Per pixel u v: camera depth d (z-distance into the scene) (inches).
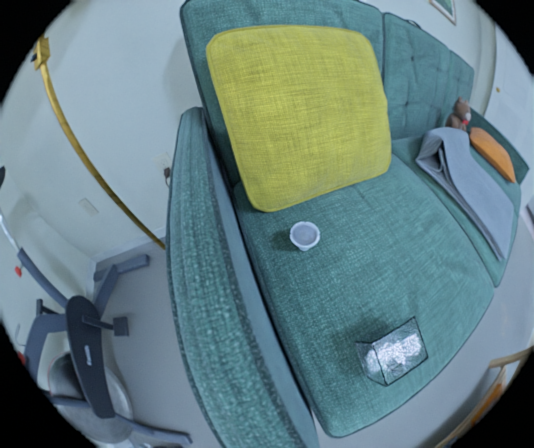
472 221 12.79
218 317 5.47
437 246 12.17
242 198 18.29
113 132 17.41
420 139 22.82
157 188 27.69
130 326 23.86
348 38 9.78
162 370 19.25
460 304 8.36
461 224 13.66
